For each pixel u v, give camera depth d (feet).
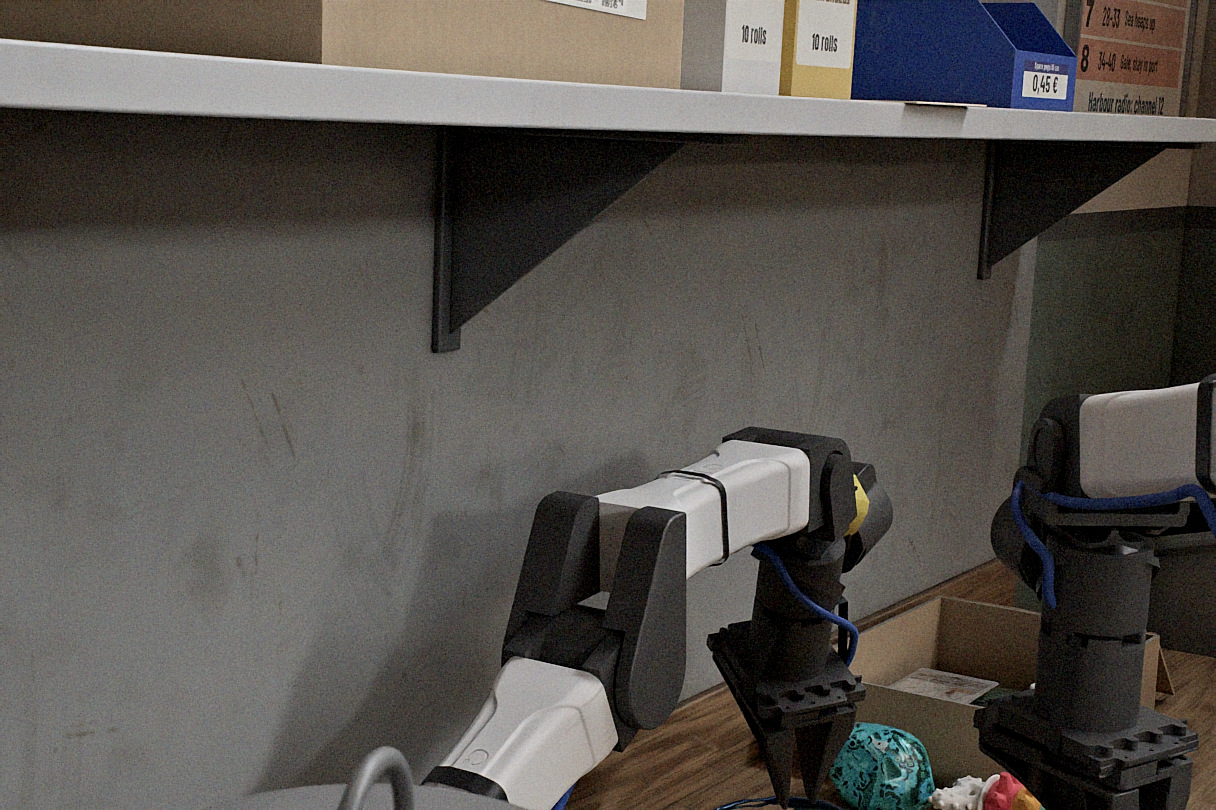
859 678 4.574
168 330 3.471
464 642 4.361
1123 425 3.324
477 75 2.926
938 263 6.414
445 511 4.240
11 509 3.223
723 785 5.410
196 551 3.598
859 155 5.804
